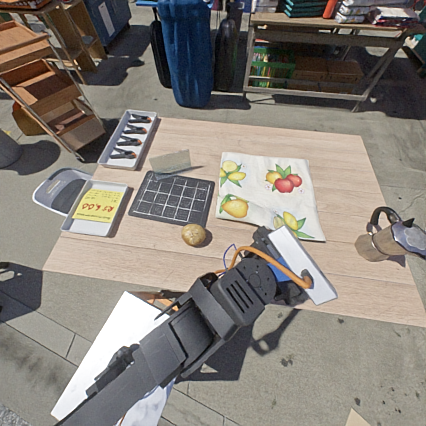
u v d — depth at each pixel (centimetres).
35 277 121.4
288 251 19.3
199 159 74.0
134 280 52.2
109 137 173.2
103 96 217.5
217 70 201.8
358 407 92.8
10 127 190.9
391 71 247.7
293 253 19.0
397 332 107.9
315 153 75.9
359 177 70.1
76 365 100.5
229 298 17.7
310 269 18.1
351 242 57.8
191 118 199.2
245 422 90.1
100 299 115.4
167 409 92.1
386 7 154.6
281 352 103.2
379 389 96.1
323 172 71.1
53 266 53.9
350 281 52.4
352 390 95.8
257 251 19.2
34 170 164.1
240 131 82.0
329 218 61.8
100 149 176.7
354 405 93.1
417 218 143.3
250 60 178.4
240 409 92.3
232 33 174.5
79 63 236.4
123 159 73.3
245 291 18.5
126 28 309.6
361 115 203.0
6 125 192.4
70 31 206.1
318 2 143.9
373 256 52.1
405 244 42.9
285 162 72.4
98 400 17.3
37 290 117.7
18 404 92.7
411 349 104.1
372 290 51.3
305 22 145.6
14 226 138.5
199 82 181.1
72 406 52.3
